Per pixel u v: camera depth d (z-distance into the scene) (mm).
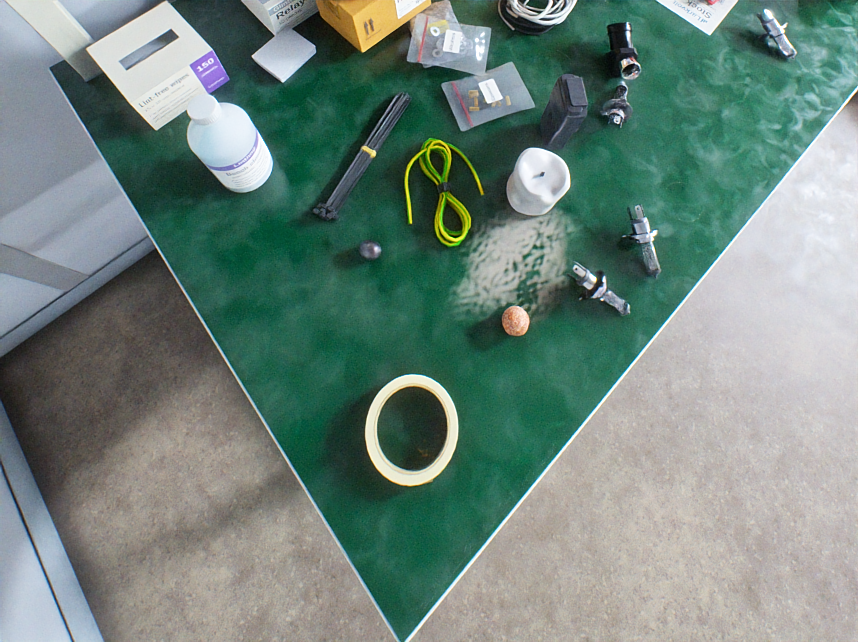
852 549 1207
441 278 694
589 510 1213
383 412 616
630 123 827
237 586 1112
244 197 731
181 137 770
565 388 639
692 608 1139
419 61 825
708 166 799
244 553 1139
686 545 1192
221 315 656
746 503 1238
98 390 1270
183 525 1156
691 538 1199
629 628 1117
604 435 1288
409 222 723
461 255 710
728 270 1507
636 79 869
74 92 795
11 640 900
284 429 601
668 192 774
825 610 1151
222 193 732
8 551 1008
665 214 757
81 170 1055
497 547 1170
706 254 732
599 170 785
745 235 1561
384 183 754
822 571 1184
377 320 664
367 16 801
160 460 1210
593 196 764
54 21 704
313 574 1129
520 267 706
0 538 1011
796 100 868
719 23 940
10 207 993
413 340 655
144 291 1385
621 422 1304
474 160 780
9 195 972
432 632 1095
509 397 631
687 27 931
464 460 597
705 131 829
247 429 1250
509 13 906
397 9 840
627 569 1165
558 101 712
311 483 578
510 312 652
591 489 1233
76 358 1300
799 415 1335
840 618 1146
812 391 1365
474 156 783
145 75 723
